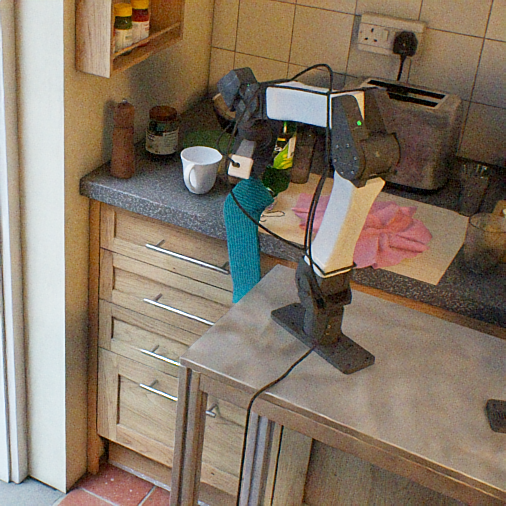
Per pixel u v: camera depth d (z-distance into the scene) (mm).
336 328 1616
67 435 2441
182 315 2113
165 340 2245
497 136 2189
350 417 1479
